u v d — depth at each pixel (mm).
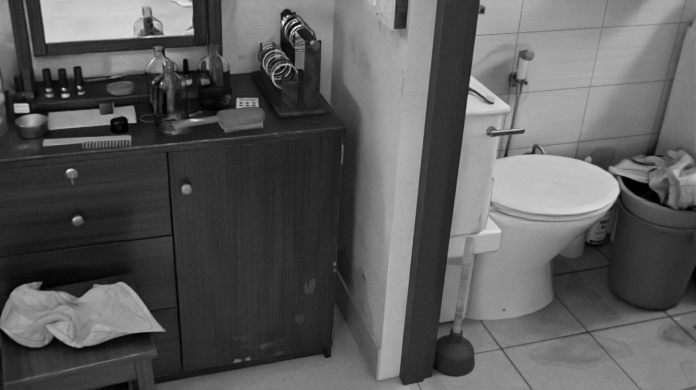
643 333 2491
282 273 2112
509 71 2523
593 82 2647
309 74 1973
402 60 1817
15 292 1751
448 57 1781
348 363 2314
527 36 2482
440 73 1794
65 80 1948
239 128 1915
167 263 1987
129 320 1767
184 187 1873
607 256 2866
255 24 2200
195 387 2201
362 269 2281
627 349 2420
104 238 1899
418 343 2180
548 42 2516
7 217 1798
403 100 1844
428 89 1847
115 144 1811
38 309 1730
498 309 2508
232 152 1896
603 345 2432
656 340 2464
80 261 1909
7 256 1845
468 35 1781
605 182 2445
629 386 2278
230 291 2087
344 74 2229
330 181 2020
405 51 1794
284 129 1921
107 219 1878
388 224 2032
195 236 1975
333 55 2305
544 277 2535
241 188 1950
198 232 1972
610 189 2407
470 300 2494
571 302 2616
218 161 1895
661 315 2576
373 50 1988
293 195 2006
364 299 2296
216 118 1881
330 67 2333
